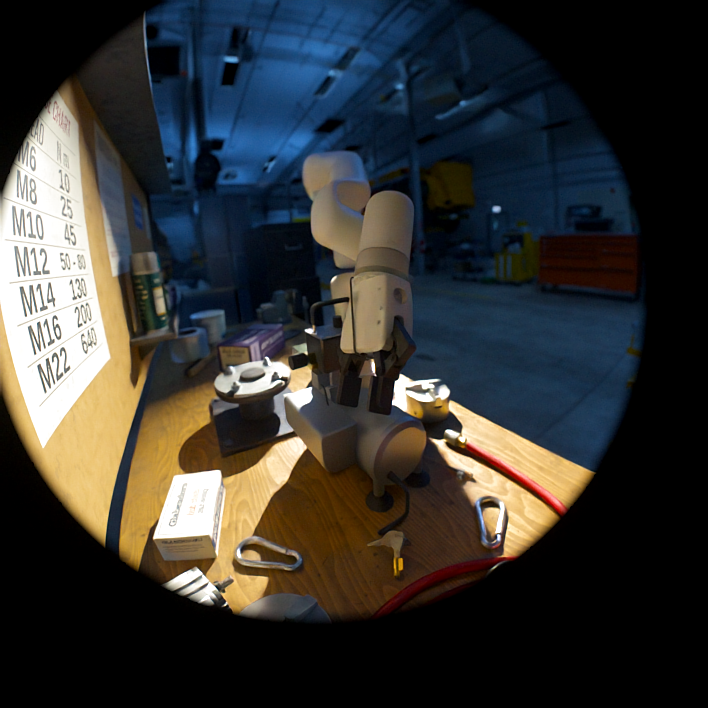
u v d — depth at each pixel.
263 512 0.431
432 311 4.857
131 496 0.462
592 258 4.404
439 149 15.996
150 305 0.700
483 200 14.100
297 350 1.048
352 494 0.455
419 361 2.950
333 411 0.475
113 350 0.516
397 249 0.382
